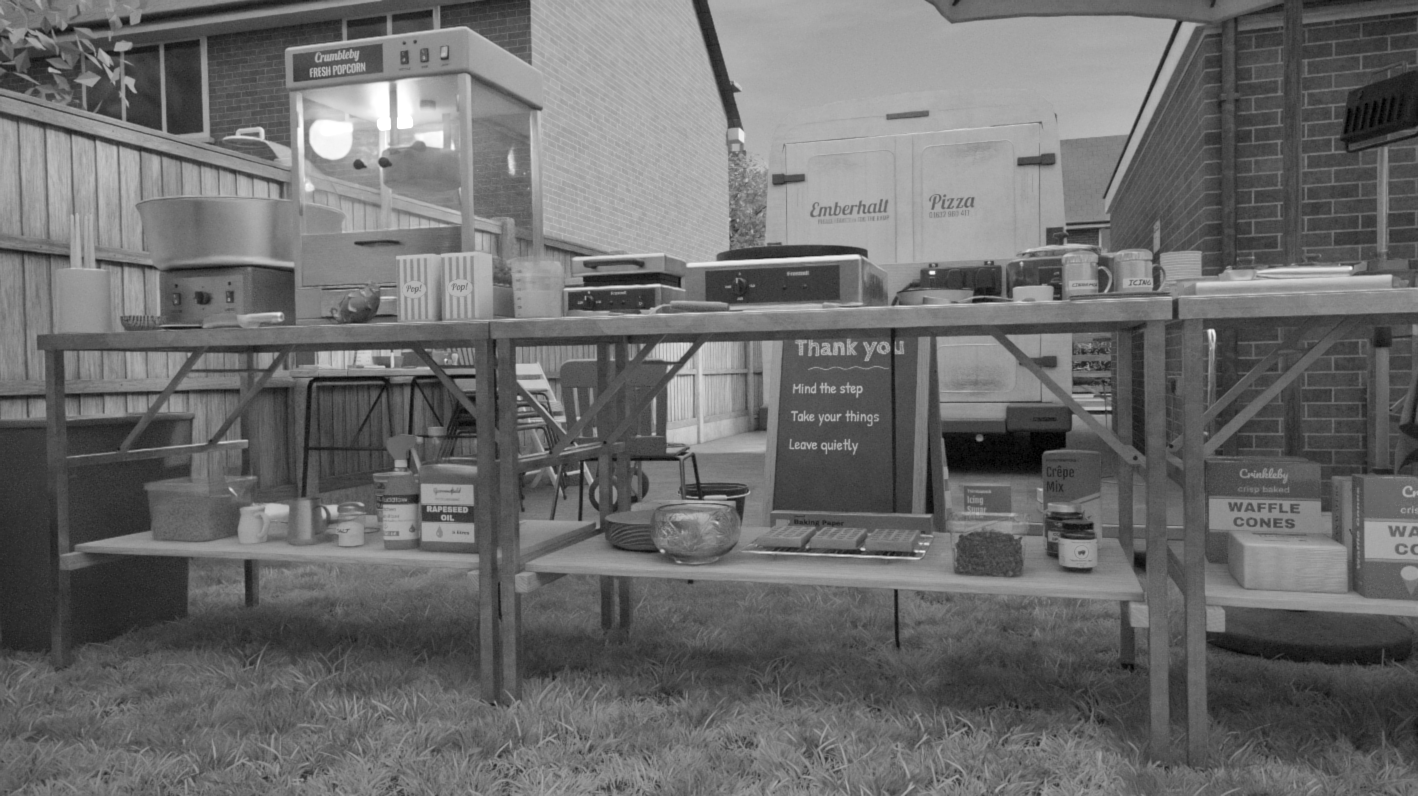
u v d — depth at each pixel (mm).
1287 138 2756
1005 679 2426
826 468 3580
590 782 1856
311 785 1879
